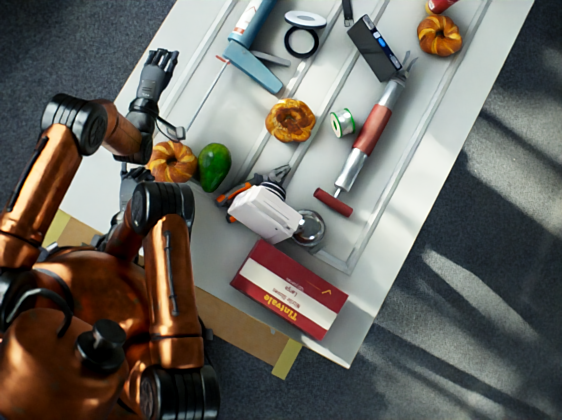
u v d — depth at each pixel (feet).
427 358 9.505
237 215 6.652
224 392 9.002
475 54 7.481
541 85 10.316
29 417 3.219
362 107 7.195
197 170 6.765
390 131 7.212
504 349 9.702
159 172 6.635
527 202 10.040
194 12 7.032
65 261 5.359
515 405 9.624
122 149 5.769
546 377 9.751
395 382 9.390
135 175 6.215
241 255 6.799
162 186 5.131
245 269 6.577
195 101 6.918
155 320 4.897
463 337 9.627
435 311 9.609
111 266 5.407
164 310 4.857
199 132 6.885
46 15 9.242
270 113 6.909
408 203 7.145
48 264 5.331
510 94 10.212
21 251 4.701
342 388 9.262
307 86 7.128
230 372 9.049
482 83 7.451
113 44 9.346
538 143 10.187
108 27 9.364
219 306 9.134
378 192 7.108
